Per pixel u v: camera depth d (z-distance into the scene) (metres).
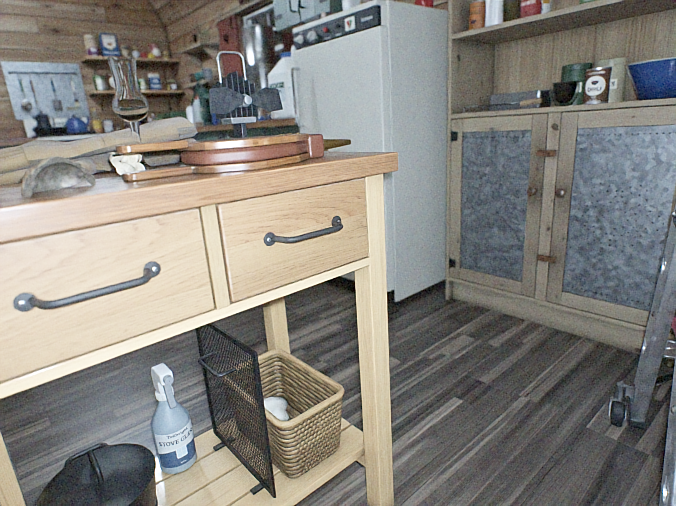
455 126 1.831
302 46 2.028
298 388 1.071
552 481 1.030
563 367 1.479
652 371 1.038
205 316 0.595
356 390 1.433
